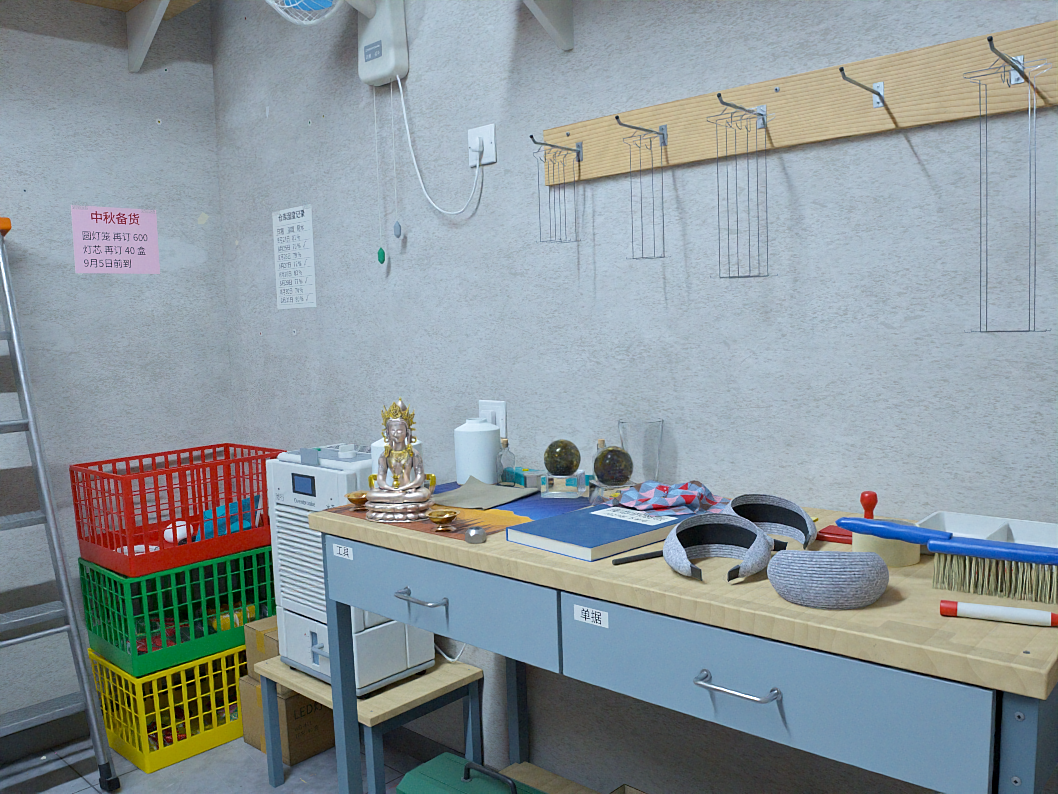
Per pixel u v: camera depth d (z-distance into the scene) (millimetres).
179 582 2775
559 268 1908
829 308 1506
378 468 1599
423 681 2127
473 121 2043
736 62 1578
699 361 1692
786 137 1511
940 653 883
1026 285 1292
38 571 2490
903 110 1373
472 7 2011
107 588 2399
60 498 2530
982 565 1051
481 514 1594
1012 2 1264
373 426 2411
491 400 2085
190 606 2442
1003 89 1271
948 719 886
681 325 1712
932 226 1376
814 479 1554
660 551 1275
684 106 1642
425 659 2155
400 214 2250
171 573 2394
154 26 2513
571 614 1227
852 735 959
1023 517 1324
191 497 2835
